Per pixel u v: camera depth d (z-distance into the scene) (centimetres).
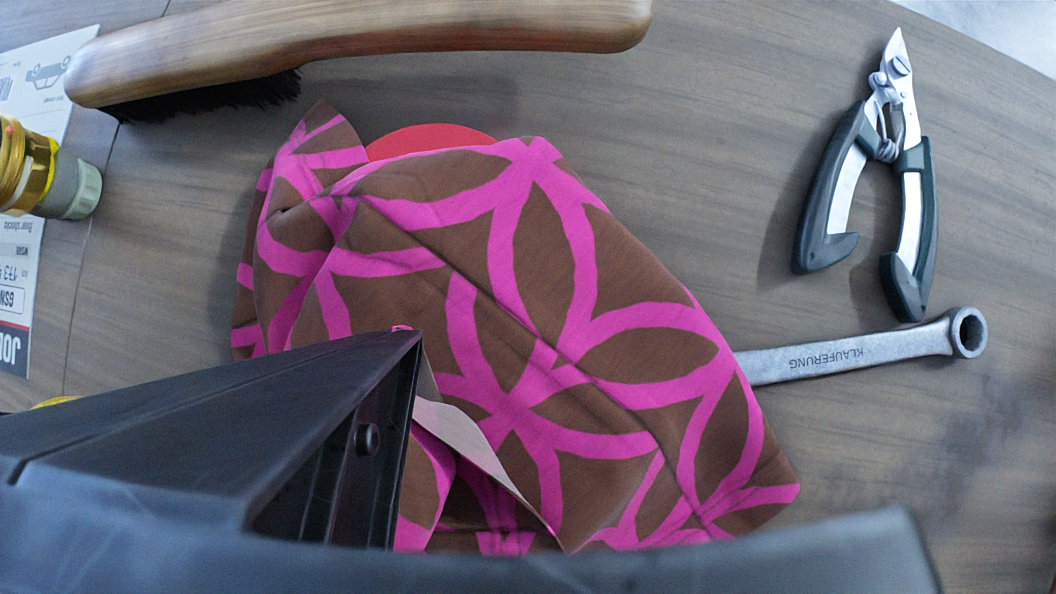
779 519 14.7
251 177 17.1
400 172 12.4
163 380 5.0
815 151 15.5
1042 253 14.3
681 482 14.5
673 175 15.8
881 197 15.1
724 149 15.7
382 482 8.4
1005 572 13.4
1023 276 14.3
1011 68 14.9
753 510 14.3
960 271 14.6
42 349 17.6
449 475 12.2
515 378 13.4
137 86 14.2
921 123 15.1
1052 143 14.5
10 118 12.5
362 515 7.5
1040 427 13.8
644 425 13.0
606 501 12.6
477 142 14.4
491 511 12.9
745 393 13.7
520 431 13.7
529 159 12.8
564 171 13.2
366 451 7.4
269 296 13.8
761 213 15.5
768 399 15.0
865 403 14.7
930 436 14.3
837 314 15.0
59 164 14.9
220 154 17.3
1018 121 14.7
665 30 16.2
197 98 16.4
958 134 15.0
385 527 7.8
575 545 12.3
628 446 12.9
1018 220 14.5
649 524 14.7
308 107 17.1
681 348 13.6
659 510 14.6
